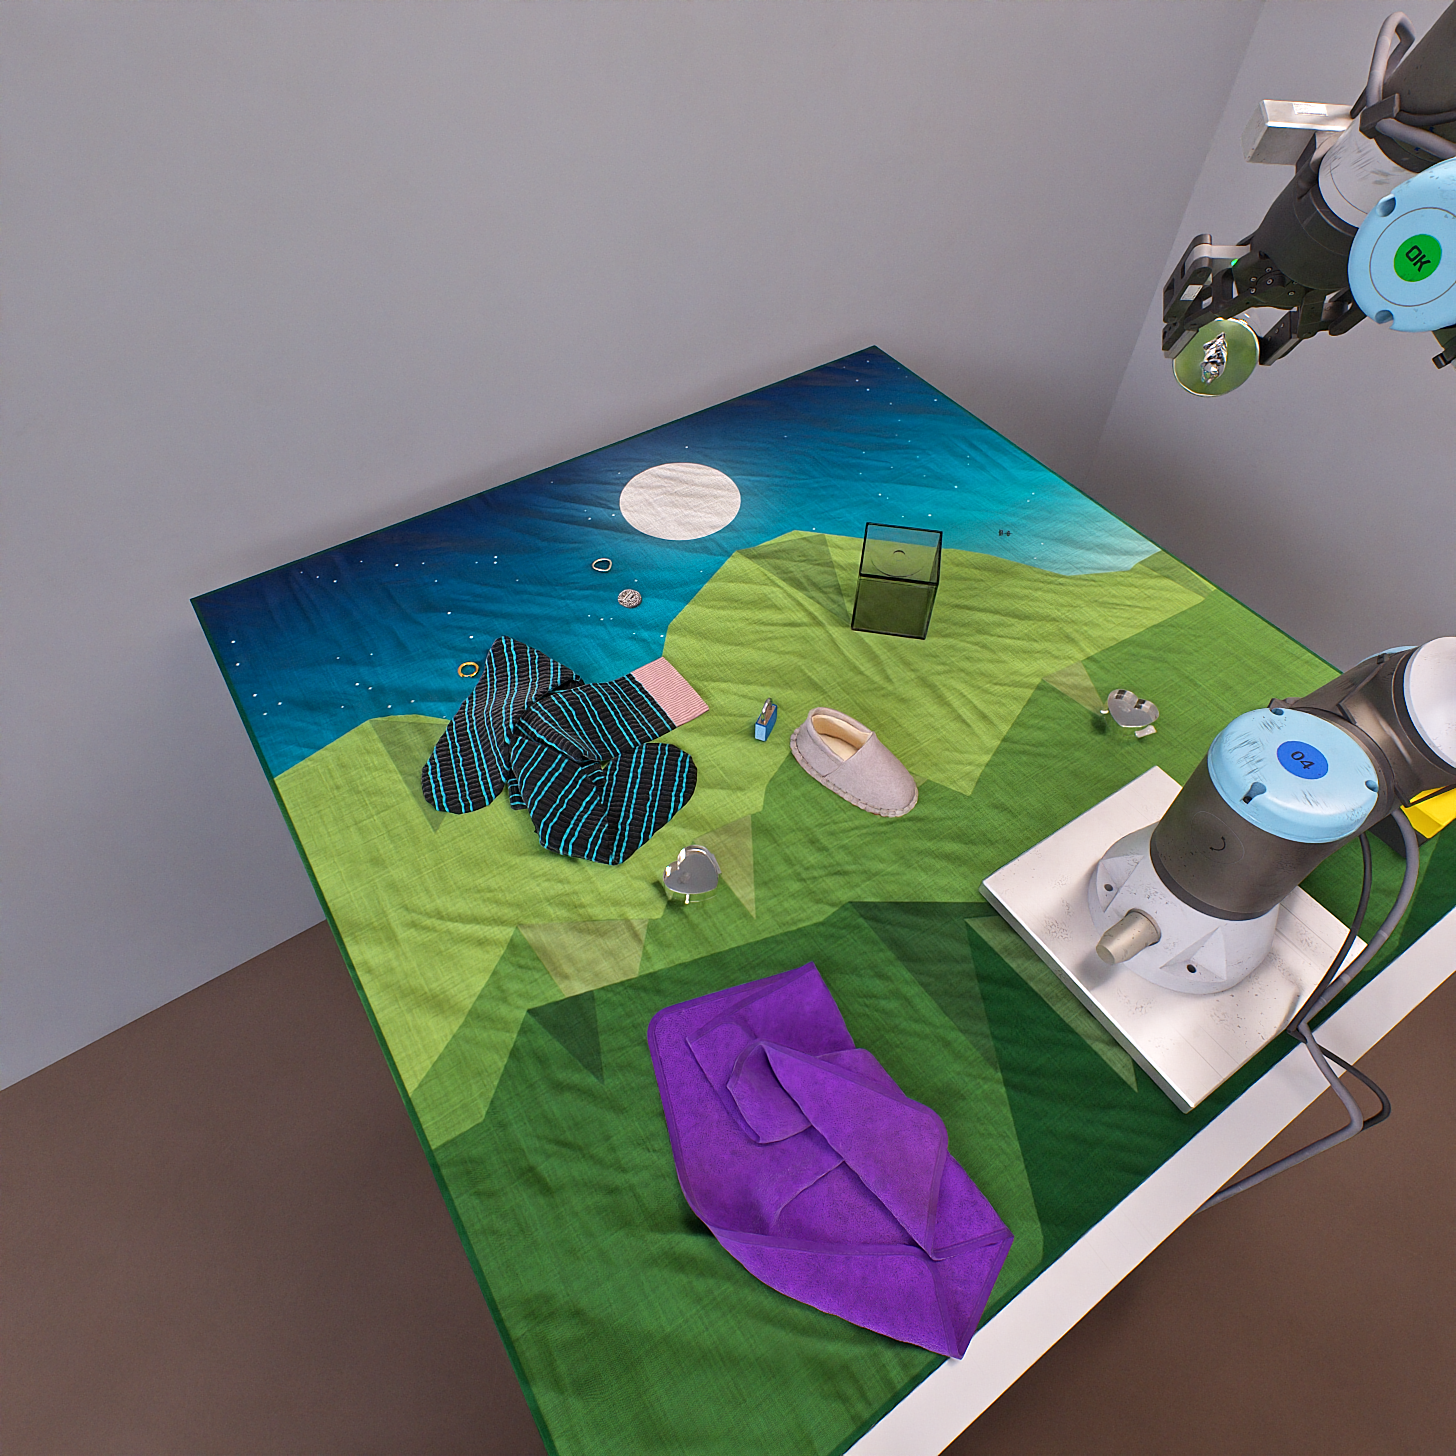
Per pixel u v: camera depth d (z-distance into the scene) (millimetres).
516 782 800
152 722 1098
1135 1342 1179
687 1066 659
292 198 829
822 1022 675
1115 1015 667
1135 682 890
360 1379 1151
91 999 1343
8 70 680
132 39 706
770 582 974
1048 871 740
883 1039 674
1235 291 1601
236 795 1245
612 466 1097
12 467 843
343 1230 1250
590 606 950
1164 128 1439
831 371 1228
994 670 899
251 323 876
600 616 942
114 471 893
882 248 1265
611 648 914
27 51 679
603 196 991
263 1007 1440
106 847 1180
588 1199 607
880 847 774
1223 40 1387
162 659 1051
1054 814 795
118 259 787
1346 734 570
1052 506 1055
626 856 761
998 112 1228
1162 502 1911
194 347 862
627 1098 647
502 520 1034
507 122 890
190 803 1209
